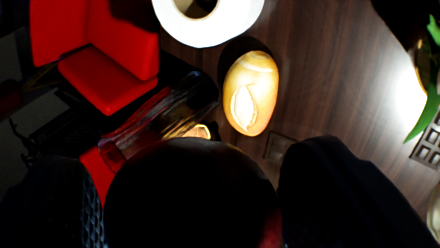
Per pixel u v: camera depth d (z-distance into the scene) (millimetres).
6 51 2810
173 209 53
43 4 598
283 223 72
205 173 59
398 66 263
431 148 278
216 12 297
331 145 54
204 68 417
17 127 2647
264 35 339
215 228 52
